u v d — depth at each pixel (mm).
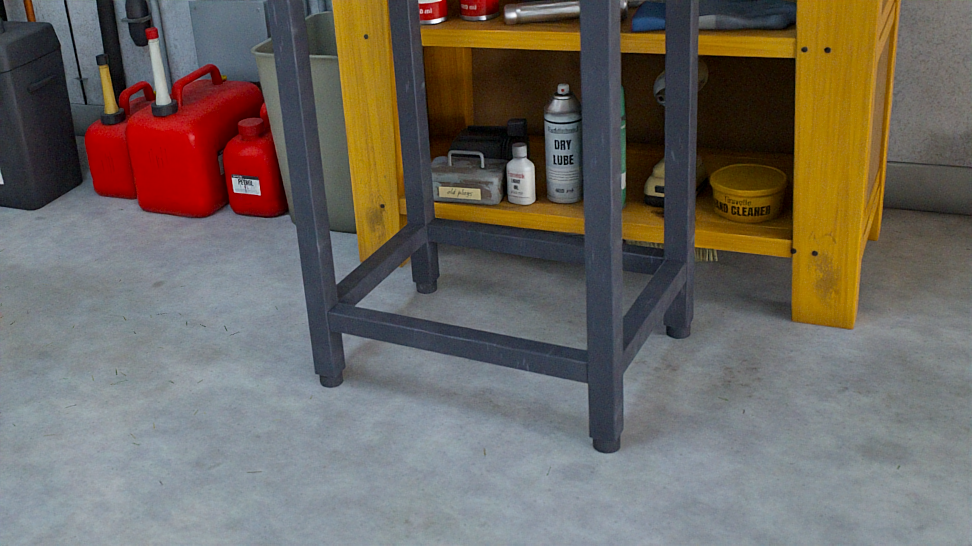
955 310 1816
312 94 1663
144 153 2507
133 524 1584
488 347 1634
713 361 1770
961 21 1987
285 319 2057
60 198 2727
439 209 2094
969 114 2038
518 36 1886
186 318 2106
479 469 1600
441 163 2111
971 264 1938
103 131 2622
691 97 1678
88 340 2076
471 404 1745
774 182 1860
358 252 2267
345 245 2303
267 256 2301
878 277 1936
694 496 1494
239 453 1704
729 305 1914
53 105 2671
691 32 1637
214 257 2327
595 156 1428
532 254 1924
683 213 1749
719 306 1915
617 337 1528
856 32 1628
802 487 1484
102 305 2195
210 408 1824
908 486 1461
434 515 1523
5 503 1663
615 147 1424
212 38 2707
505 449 1634
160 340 2044
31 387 1951
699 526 1442
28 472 1726
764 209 1855
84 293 2252
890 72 1928
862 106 1663
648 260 1814
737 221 1876
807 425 1599
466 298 2045
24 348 2079
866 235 1875
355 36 2032
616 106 1408
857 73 1648
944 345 1733
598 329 1523
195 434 1763
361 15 2009
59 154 2710
